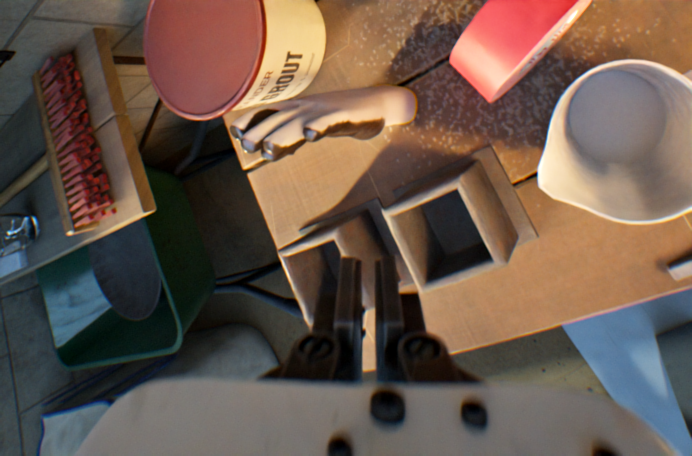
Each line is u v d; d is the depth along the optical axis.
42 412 1.417
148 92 1.170
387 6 0.546
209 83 0.488
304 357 0.096
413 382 0.086
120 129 0.702
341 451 0.056
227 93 0.472
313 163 0.575
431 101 0.501
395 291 0.119
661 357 0.912
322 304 0.126
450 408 0.064
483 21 0.342
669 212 0.253
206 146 1.837
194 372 1.291
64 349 1.335
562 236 0.403
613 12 0.407
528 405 0.063
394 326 0.104
